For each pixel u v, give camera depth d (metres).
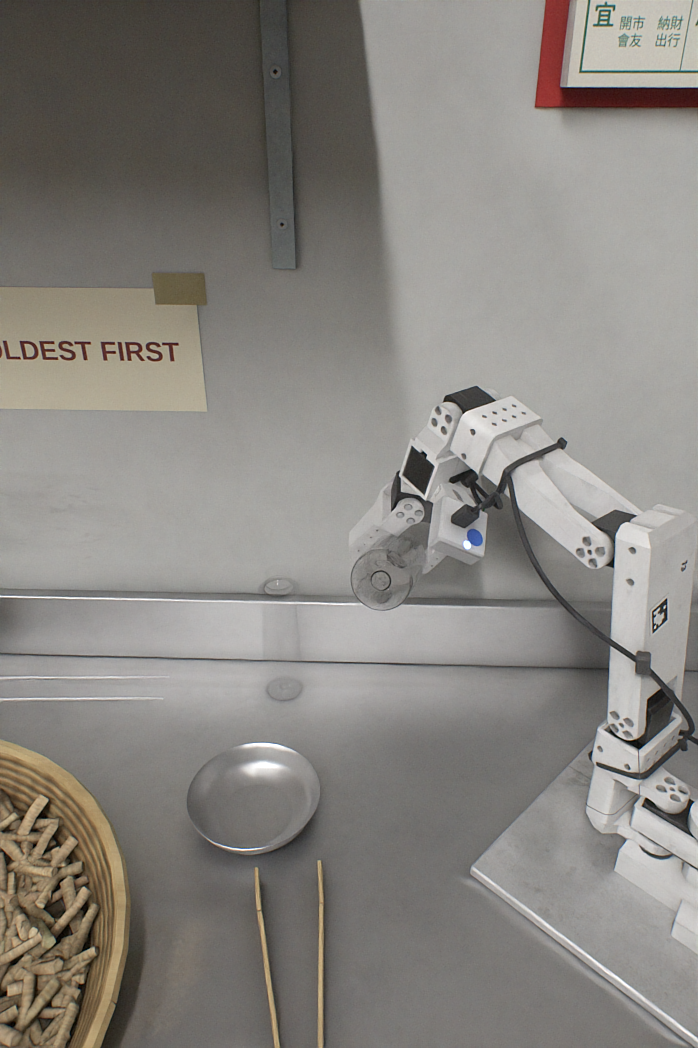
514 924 0.514
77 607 0.726
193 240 0.576
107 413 0.647
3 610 0.731
